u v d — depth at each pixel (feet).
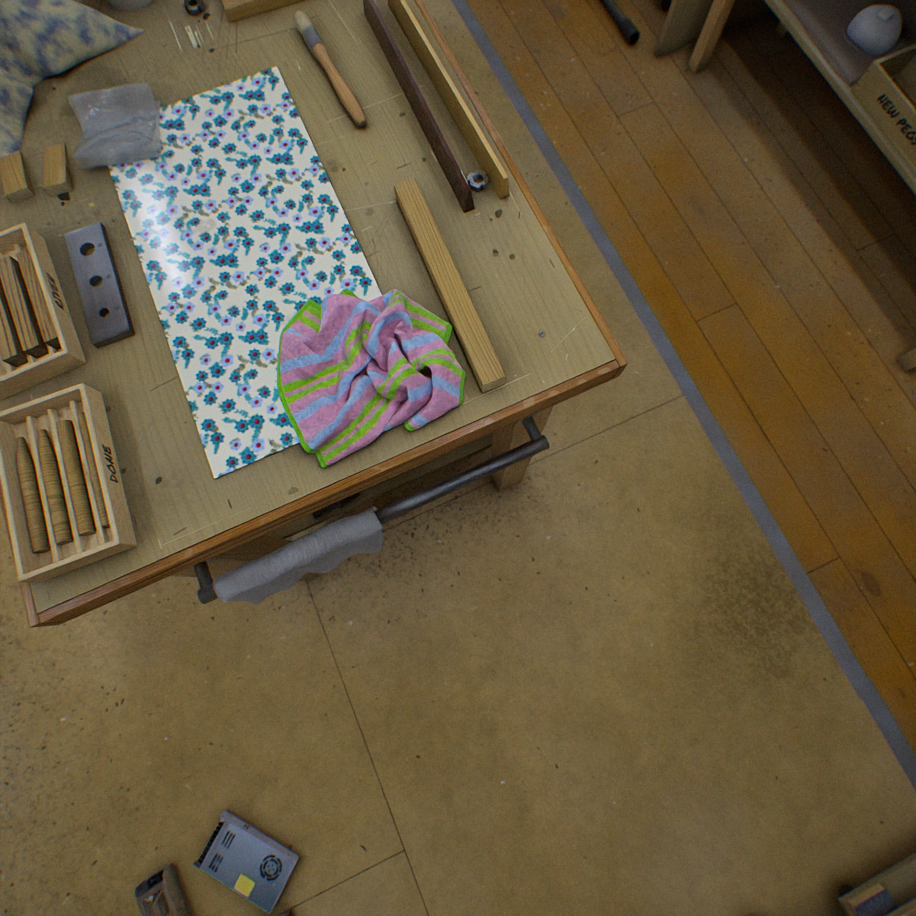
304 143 2.236
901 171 4.085
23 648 4.280
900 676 4.154
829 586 4.324
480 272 2.089
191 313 2.049
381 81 2.323
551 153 5.376
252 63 2.355
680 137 5.407
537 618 4.290
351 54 2.361
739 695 4.134
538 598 4.328
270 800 3.996
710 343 4.854
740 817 3.933
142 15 2.430
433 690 4.169
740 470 4.564
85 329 2.049
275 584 2.585
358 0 2.437
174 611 4.336
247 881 3.784
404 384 1.814
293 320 2.029
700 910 3.795
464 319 1.961
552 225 5.175
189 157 2.225
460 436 1.928
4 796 4.023
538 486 4.552
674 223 5.164
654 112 5.486
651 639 4.242
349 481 1.892
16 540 1.758
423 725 4.109
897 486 4.516
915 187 4.039
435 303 2.059
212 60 2.361
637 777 4.005
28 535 1.813
